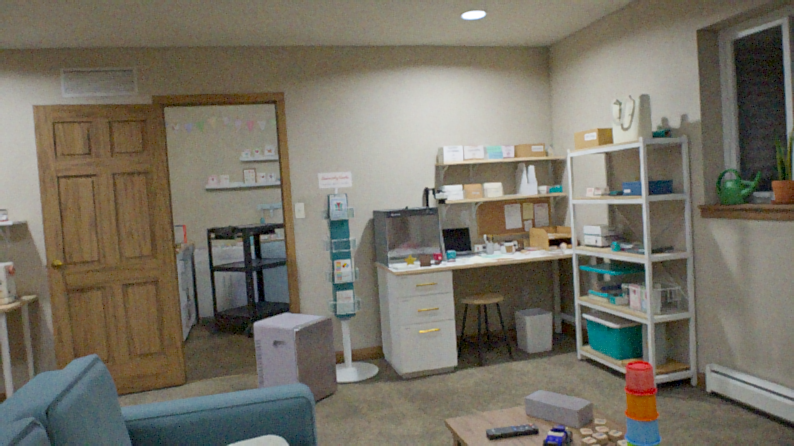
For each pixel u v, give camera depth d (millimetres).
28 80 3803
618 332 3643
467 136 4615
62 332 3762
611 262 4082
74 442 1353
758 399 2867
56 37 3612
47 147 3710
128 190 3909
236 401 1959
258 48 4183
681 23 3291
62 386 1444
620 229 3848
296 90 4261
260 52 4187
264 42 4100
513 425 1989
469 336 4656
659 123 3543
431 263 4021
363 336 4443
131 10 3237
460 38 4351
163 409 1909
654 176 3626
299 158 4281
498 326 4732
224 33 3814
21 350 3838
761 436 2666
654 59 3538
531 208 4766
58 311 3751
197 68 4079
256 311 5692
